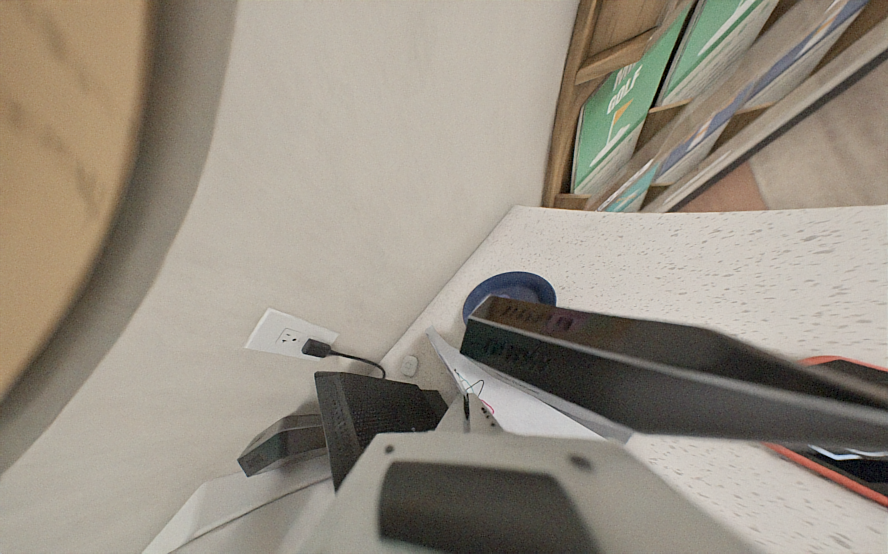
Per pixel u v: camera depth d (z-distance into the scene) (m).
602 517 0.063
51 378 0.225
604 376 0.103
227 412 0.348
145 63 0.143
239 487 0.310
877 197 0.771
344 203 0.239
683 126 0.425
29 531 0.323
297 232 0.233
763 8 0.374
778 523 0.198
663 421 0.096
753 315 0.224
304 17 0.170
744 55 0.406
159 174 0.174
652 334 0.103
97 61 0.138
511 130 0.302
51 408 0.241
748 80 0.409
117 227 0.181
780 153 0.872
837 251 0.220
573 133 0.350
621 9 0.261
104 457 0.300
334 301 0.315
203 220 0.195
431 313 0.435
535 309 0.135
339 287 0.304
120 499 0.358
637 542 0.058
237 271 0.228
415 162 0.255
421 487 0.069
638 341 0.102
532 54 0.265
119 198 0.162
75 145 0.147
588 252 0.301
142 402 0.273
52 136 0.144
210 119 0.170
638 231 0.281
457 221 0.347
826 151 0.835
